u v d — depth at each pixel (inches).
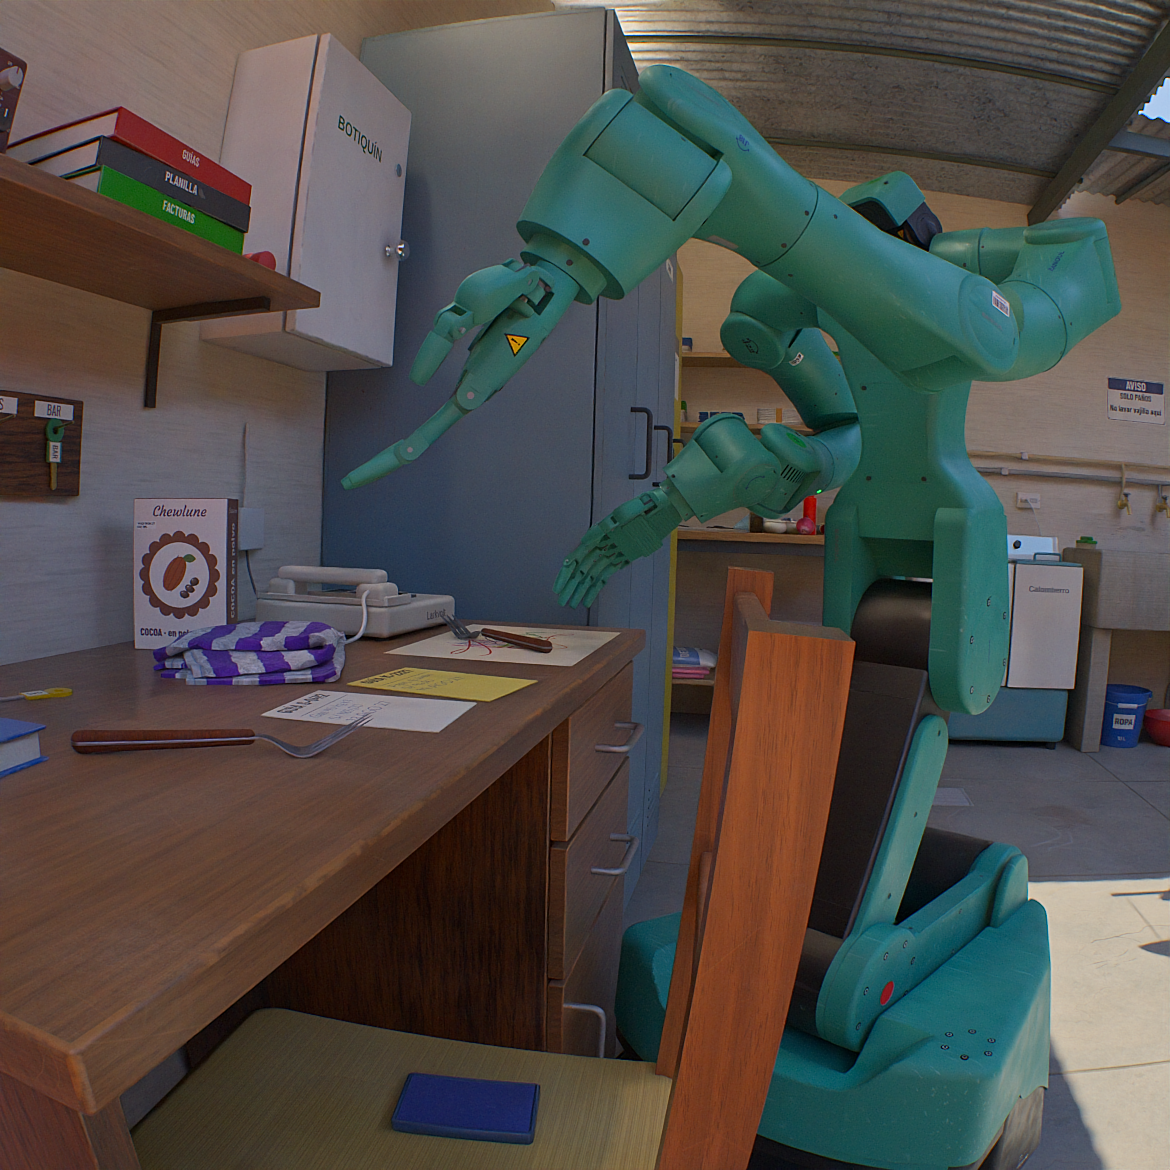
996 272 33.96
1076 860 87.21
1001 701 138.09
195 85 37.93
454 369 54.23
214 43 38.56
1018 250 32.98
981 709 39.25
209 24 37.69
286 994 38.03
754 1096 10.75
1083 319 29.00
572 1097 24.70
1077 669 140.16
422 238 54.12
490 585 54.65
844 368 40.50
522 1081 25.52
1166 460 145.70
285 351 46.27
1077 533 150.87
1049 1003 38.43
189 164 28.70
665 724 108.14
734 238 23.37
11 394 29.24
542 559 53.86
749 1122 10.79
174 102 36.64
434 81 53.26
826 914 37.13
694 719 163.07
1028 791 114.60
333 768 20.42
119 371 36.39
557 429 53.14
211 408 43.99
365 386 55.55
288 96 40.26
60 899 11.63
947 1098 29.93
